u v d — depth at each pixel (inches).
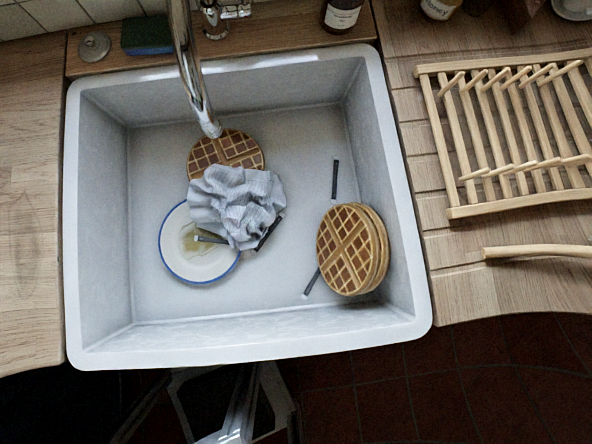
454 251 22.12
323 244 29.97
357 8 23.39
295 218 31.88
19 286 22.45
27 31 26.68
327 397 50.91
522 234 22.16
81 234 24.23
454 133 23.42
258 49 26.33
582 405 50.31
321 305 29.87
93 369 21.34
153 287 30.79
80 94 26.47
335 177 32.40
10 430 28.65
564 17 25.74
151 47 25.49
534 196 21.93
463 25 26.29
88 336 22.77
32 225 23.51
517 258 21.91
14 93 26.21
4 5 23.60
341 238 28.07
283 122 34.29
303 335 22.07
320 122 34.16
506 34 26.00
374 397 50.59
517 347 51.60
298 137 33.84
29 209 23.81
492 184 23.25
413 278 22.18
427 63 25.55
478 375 50.81
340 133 33.80
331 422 49.92
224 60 26.64
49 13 25.10
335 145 33.51
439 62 25.54
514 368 50.98
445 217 22.70
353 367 51.93
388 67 25.57
